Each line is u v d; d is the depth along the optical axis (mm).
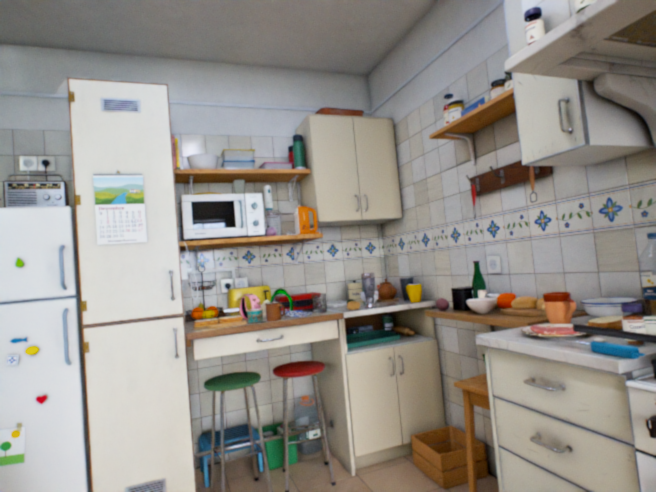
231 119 2852
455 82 2282
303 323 2270
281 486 2289
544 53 1051
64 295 1897
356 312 2384
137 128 2056
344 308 2586
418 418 2493
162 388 2003
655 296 1290
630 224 1465
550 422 1123
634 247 1458
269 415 2778
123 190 2002
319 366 2337
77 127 1964
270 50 2751
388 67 2950
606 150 1346
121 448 1924
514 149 1928
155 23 2356
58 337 1874
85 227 1943
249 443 2401
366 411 2380
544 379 1133
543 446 1100
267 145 2919
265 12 2346
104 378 1922
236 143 2844
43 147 2444
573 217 1670
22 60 2448
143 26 2374
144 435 1961
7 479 1770
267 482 2346
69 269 1910
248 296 2353
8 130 2390
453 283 2413
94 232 1954
